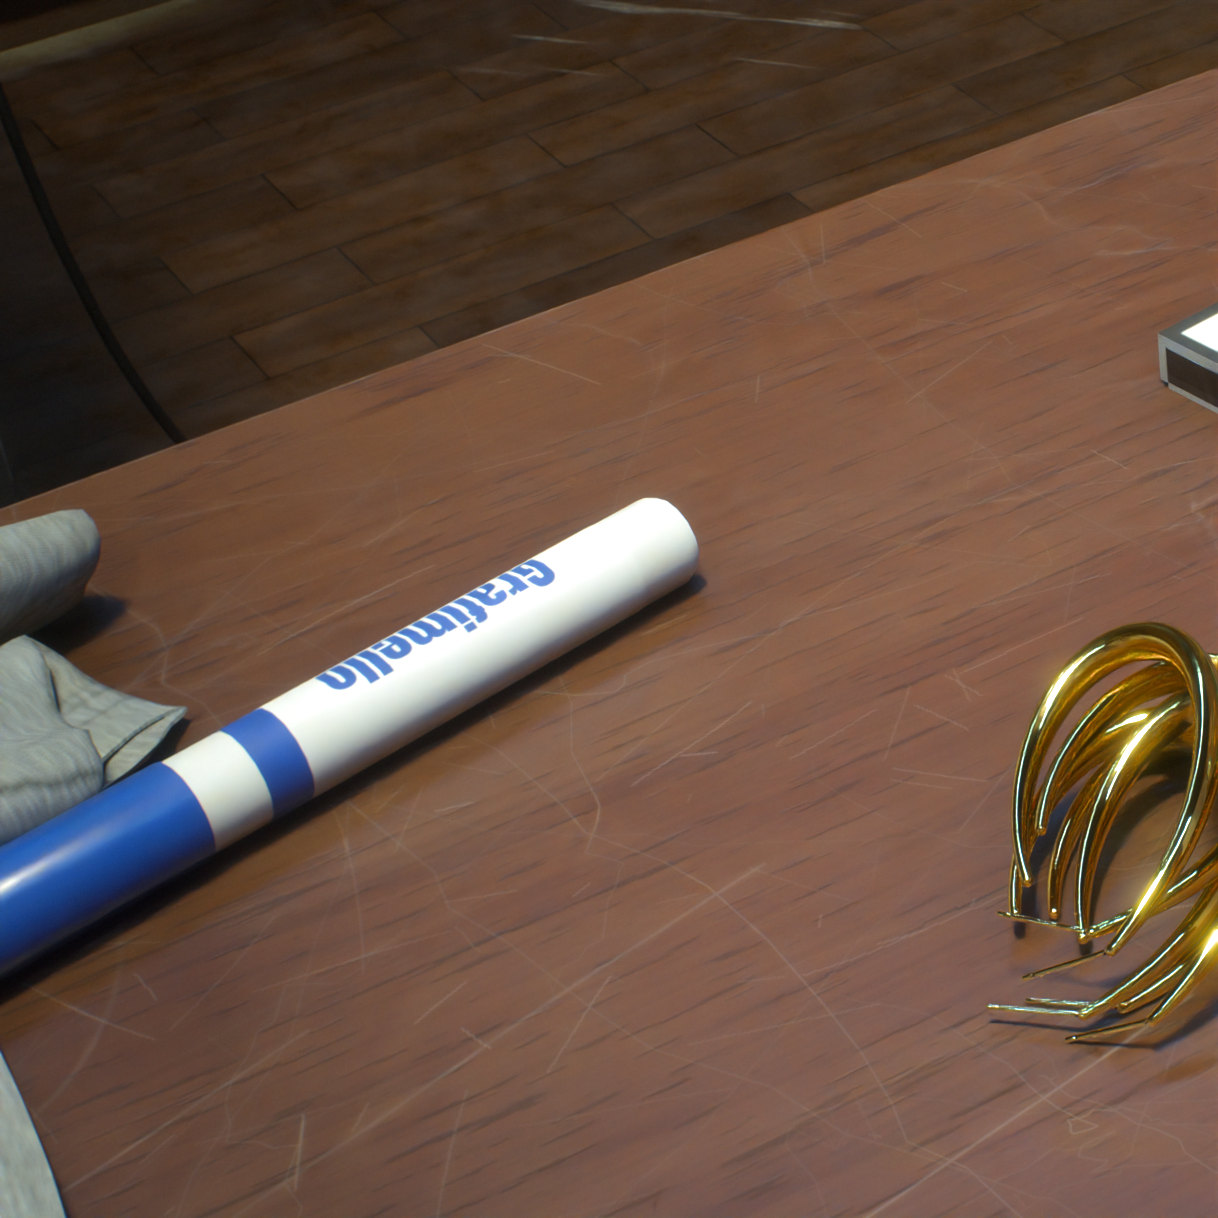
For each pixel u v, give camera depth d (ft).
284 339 6.940
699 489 1.791
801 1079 1.394
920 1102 1.377
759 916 1.485
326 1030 1.440
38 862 1.470
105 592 1.744
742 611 1.690
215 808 1.519
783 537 1.745
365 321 6.982
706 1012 1.433
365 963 1.476
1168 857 1.411
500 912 1.500
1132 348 1.887
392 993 1.458
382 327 6.956
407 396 1.895
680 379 1.891
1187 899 1.476
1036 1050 1.399
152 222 7.433
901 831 1.530
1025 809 1.484
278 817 1.554
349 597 1.724
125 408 6.741
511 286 7.070
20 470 6.562
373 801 1.576
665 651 1.664
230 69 8.097
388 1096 1.402
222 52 8.185
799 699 1.622
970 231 2.018
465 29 8.205
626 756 1.592
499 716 1.627
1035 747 1.506
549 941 1.480
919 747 1.583
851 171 7.418
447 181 7.508
